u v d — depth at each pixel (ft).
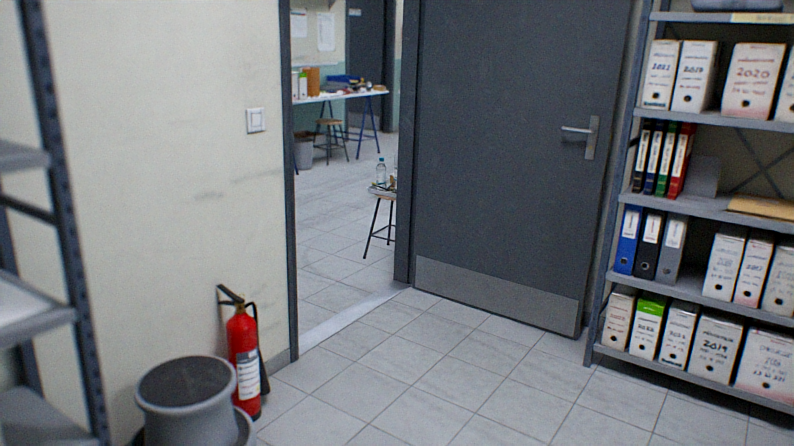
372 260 12.061
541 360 8.615
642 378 8.256
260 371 7.153
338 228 13.885
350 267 11.669
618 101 8.479
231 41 6.255
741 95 6.569
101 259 5.526
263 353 7.786
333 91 20.170
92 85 5.102
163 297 6.222
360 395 7.634
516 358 8.641
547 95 8.419
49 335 5.258
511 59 8.587
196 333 6.720
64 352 5.413
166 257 6.145
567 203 8.669
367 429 6.997
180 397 5.273
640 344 7.973
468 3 8.742
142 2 5.324
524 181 8.971
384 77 26.139
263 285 7.501
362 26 25.926
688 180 7.668
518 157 8.925
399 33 25.715
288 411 7.265
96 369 4.314
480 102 9.049
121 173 5.510
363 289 10.713
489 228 9.539
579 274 8.852
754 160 7.653
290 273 7.842
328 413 7.256
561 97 8.312
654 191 7.743
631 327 8.301
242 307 6.639
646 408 7.592
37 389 5.098
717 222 8.146
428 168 9.915
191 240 6.374
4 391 5.028
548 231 8.959
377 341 8.961
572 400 7.699
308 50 21.134
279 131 7.150
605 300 8.680
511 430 7.075
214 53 6.104
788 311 6.849
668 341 7.759
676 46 6.802
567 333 9.221
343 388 7.768
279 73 6.943
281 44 6.831
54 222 3.939
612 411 7.505
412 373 8.165
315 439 6.792
